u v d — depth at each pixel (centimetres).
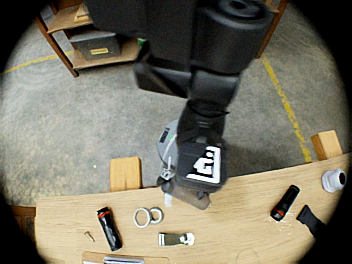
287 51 161.1
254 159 115.7
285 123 126.7
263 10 8.4
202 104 17.0
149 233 37.9
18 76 155.7
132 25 9.9
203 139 17.9
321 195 39.8
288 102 134.8
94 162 116.9
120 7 8.9
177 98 137.6
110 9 9.3
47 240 36.6
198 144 17.6
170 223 38.8
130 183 45.4
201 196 32.3
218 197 41.0
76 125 129.2
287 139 121.2
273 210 37.3
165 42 10.2
